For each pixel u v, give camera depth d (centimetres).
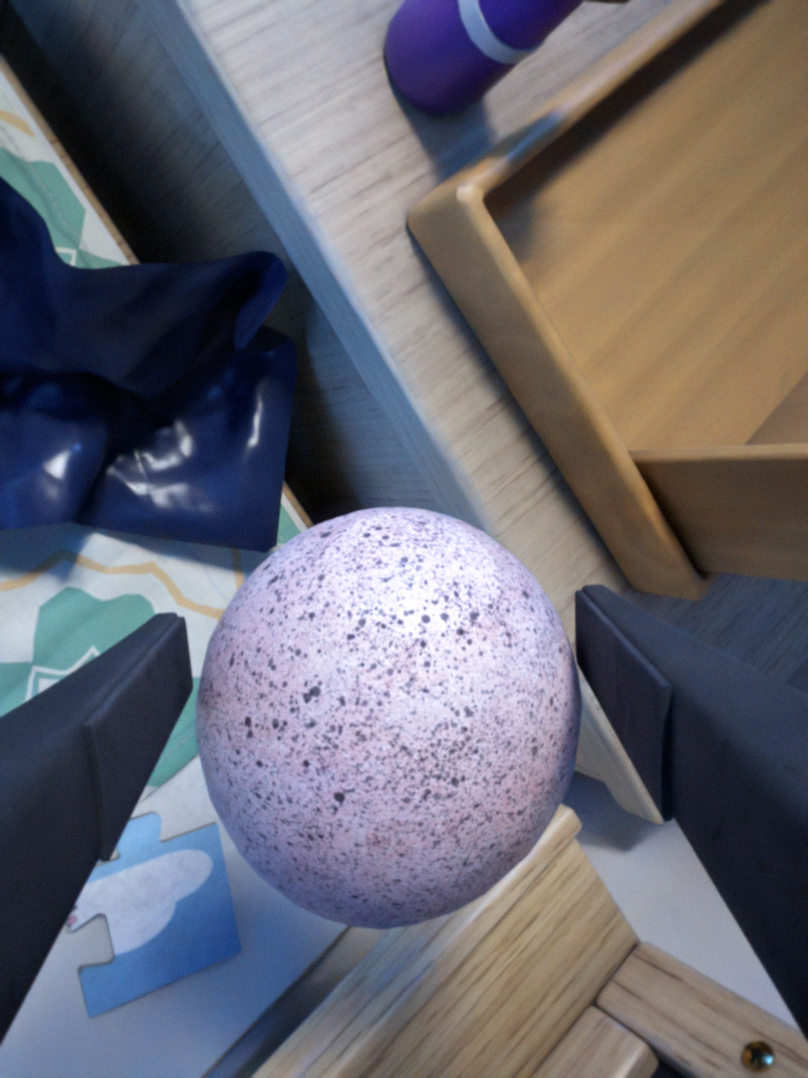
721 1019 23.4
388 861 12.0
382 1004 21.9
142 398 26.0
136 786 11.0
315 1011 22.9
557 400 23.7
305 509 37.6
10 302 22.7
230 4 20.6
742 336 28.5
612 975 26.4
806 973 6.7
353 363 24.9
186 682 13.8
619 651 11.5
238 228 26.5
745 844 7.8
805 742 7.8
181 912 29.3
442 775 11.6
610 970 26.4
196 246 29.3
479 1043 24.1
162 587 28.6
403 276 23.2
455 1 20.2
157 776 28.7
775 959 7.3
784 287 29.4
